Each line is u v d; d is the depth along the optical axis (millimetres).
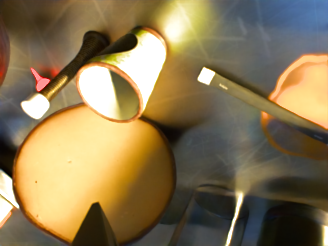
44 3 281
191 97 288
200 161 337
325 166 282
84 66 222
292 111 258
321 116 251
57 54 314
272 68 242
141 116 327
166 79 285
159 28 255
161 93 298
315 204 316
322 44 218
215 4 227
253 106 261
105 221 71
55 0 275
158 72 249
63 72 258
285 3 210
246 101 260
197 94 283
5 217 485
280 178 311
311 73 232
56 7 279
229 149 311
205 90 277
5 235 583
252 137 291
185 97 290
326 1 201
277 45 229
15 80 364
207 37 245
